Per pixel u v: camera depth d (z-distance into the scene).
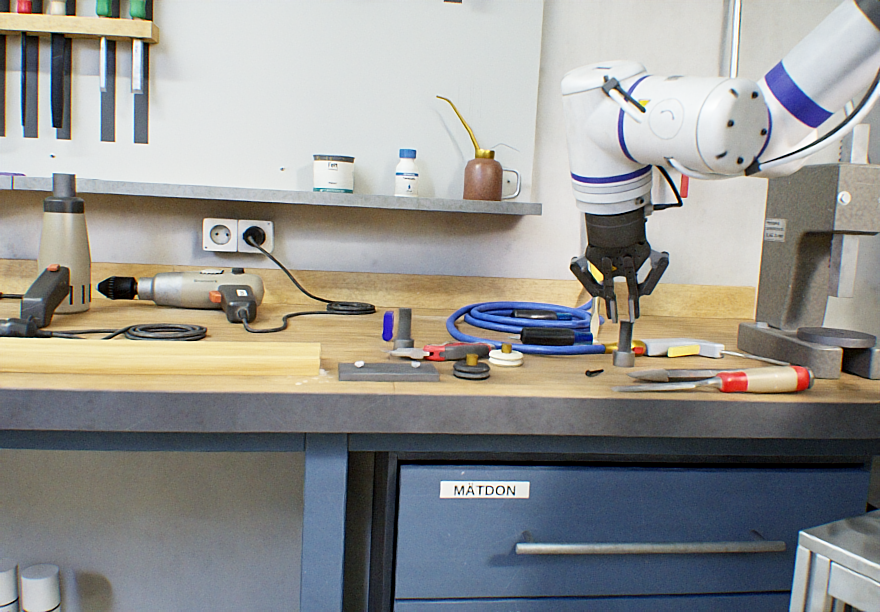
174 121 1.437
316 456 0.904
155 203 1.478
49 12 1.389
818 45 0.807
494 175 1.435
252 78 1.445
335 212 1.520
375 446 0.916
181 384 0.839
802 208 1.118
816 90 0.818
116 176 1.435
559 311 1.462
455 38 1.481
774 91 0.846
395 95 1.479
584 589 0.958
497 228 1.563
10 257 1.457
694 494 0.962
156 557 1.553
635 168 0.900
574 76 0.882
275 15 1.437
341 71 1.462
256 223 1.463
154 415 0.812
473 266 1.565
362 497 1.591
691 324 1.496
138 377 0.862
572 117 0.894
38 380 0.826
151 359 0.877
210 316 1.310
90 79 1.411
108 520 1.534
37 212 1.454
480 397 0.853
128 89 1.421
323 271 1.501
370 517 1.598
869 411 0.912
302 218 1.513
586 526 0.949
